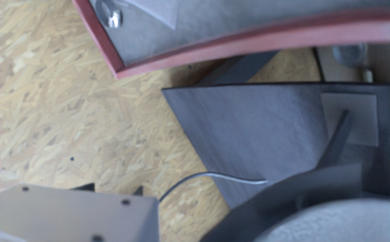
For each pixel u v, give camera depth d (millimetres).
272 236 138
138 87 445
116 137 428
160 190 495
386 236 96
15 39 292
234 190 517
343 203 129
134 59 337
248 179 414
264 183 410
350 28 100
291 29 130
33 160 335
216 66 555
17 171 316
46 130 347
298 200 157
